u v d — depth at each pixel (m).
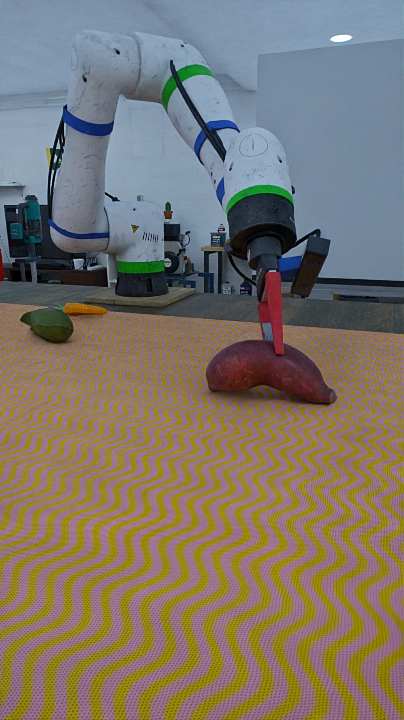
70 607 0.321
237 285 4.820
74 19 3.033
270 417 0.607
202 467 0.492
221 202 0.918
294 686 0.267
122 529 0.398
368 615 0.313
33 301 1.368
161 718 0.251
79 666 0.280
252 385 0.640
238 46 3.074
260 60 2.106
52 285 1.644
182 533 0.393
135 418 0.606
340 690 0.265
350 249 2.192
